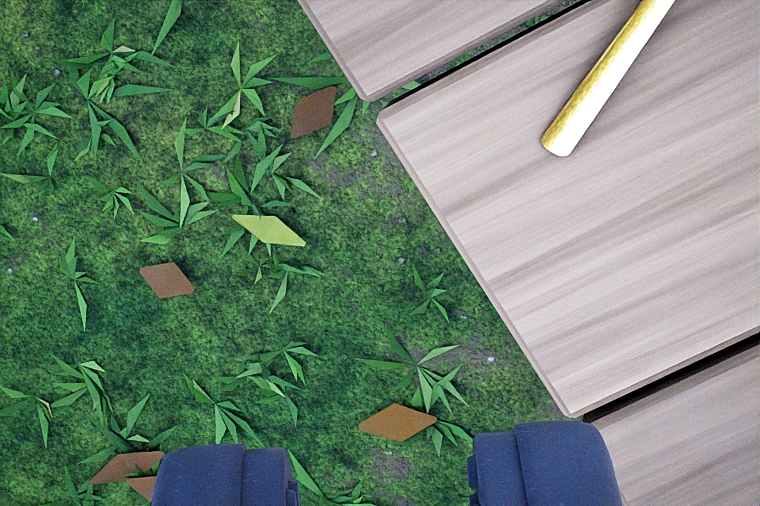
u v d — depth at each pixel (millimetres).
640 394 664
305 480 1481
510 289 652
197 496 153
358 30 639
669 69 627
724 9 620
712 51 623
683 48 625
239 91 1418
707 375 651
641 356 651
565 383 658
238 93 1418
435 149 645
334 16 639
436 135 643
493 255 651
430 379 1447
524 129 639
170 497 154
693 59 625
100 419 1491
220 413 1480
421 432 1458
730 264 639
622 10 625
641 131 633
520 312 654
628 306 648
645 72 628
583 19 627
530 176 642
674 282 644
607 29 627
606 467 155
